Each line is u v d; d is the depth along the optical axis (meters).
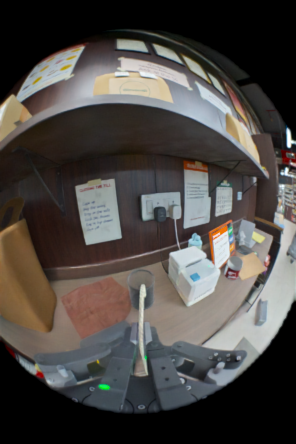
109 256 0.453
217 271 0.260
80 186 0.358
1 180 0.139
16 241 0.161
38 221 0.334
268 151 0.417
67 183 0.343
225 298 0.240
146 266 0.495
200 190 0.500
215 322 0.182
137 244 0.475
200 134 0.185
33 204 0.313
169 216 0.443
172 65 0.253
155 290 0.360
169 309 0.276
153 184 0.432
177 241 0.488
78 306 0.288
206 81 0.318
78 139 0.182
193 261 0.326
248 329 0.334
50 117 0.079
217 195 0.548
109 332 0.180
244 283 0.249
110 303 0.315
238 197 0.640
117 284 0.400
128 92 0.150
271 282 0.562
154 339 0.063
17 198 0.270
